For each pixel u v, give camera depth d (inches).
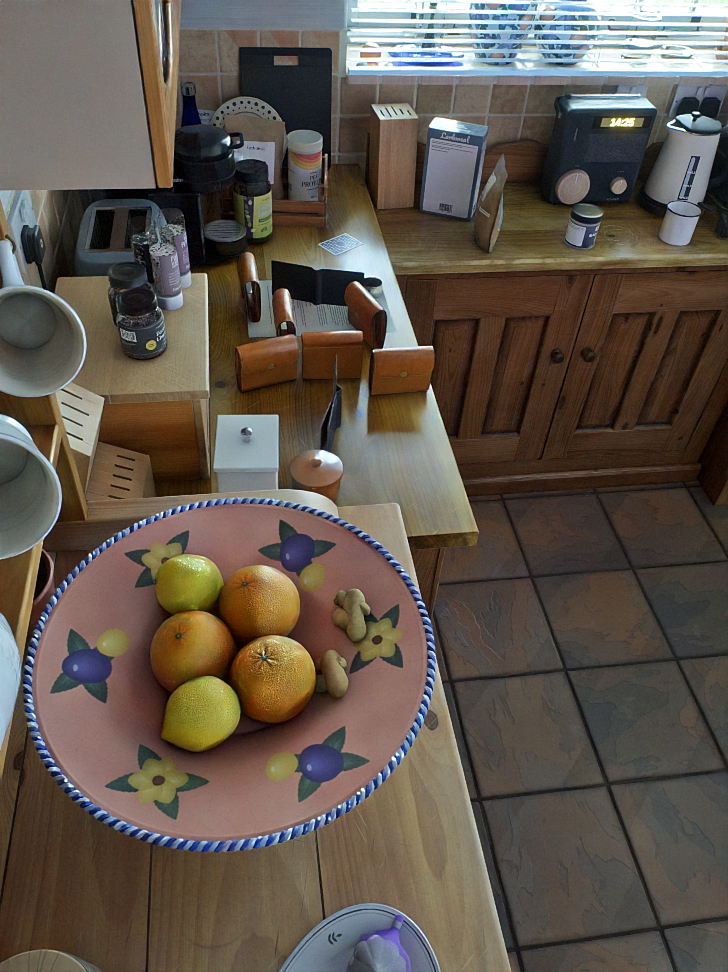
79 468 41.55
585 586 89.96
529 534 95.06
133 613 33.91
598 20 80.43
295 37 75.81
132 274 47.11
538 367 86.42
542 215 82.34
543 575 90.88
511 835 70.05
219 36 74.87
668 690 81.07
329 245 72.74
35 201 54.97
